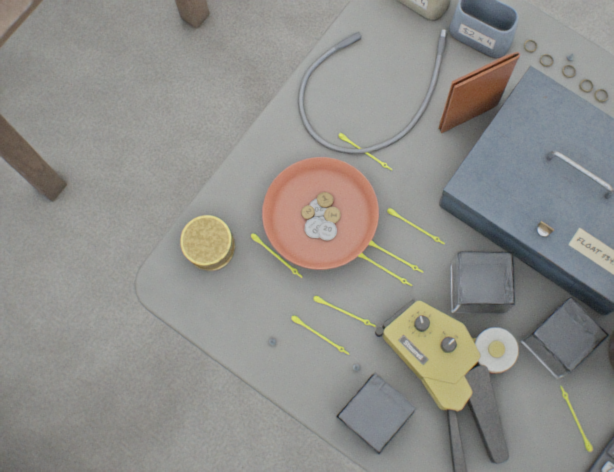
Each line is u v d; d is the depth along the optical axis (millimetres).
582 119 1354
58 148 2209
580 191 1319
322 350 1330
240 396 2026
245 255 1374
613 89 1462
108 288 2101
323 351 1329
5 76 2268
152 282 1360
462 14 1411
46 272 2112
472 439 1290
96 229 2145
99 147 2210
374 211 1359
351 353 1329
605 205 1313
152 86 2261
